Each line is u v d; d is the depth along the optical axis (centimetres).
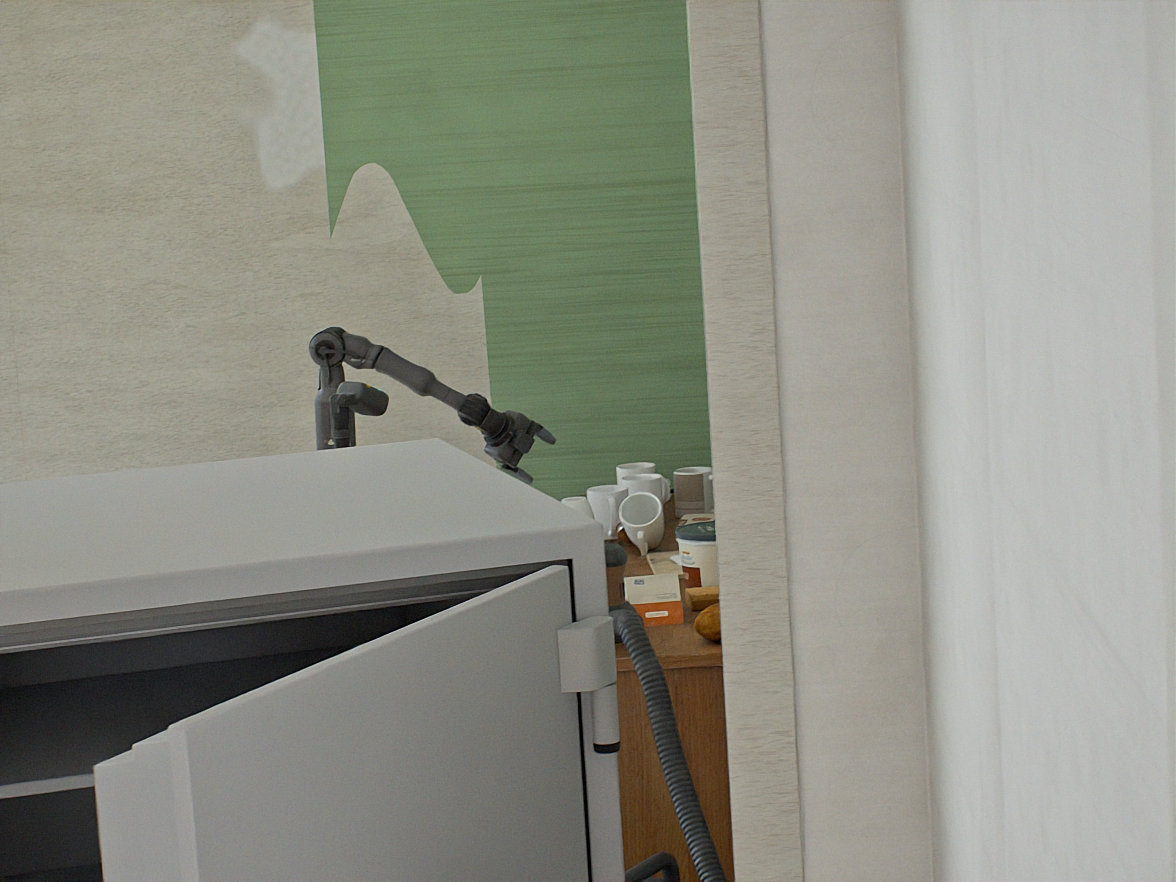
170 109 587.3
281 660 322.8
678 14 580.0
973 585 161.3
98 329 595.1
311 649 327.7
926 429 191.7
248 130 587.3
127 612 261.6
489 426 521.2
